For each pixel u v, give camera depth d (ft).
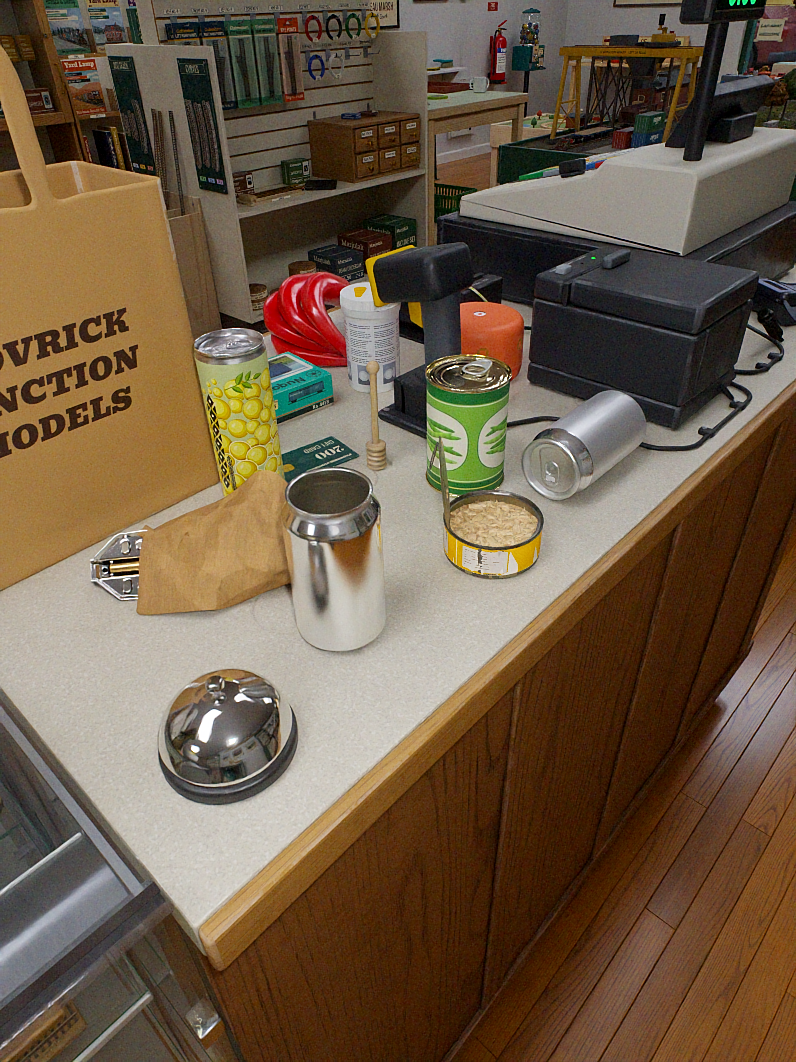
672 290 2.309
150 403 1.982
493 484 2.166
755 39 21.679
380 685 1.581
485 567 1.833
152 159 10.702
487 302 2.853
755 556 4.011
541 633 1.710
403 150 11.924
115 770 1.423
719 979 3.788
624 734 3.252
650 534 2.041
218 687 1.333
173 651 1.682
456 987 2.865
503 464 2.186
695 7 2.466
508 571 1.841
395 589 1.838
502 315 2.725
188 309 10.946
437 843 2.038
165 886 1.231
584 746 2.849
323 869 1.348
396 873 1.897
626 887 4.192
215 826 1.319
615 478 2.232
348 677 1.602
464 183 20.456
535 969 3.852
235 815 1.336
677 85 7.601
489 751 2.055
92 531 2.005
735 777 4.759
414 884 2.032
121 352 1.860
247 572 1.758
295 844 1.285
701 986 3.764
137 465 2.030
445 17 20.864
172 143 10.137
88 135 15.015
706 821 4.512
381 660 1.641
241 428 1.919
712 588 3.480
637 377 2.438
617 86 9.036
